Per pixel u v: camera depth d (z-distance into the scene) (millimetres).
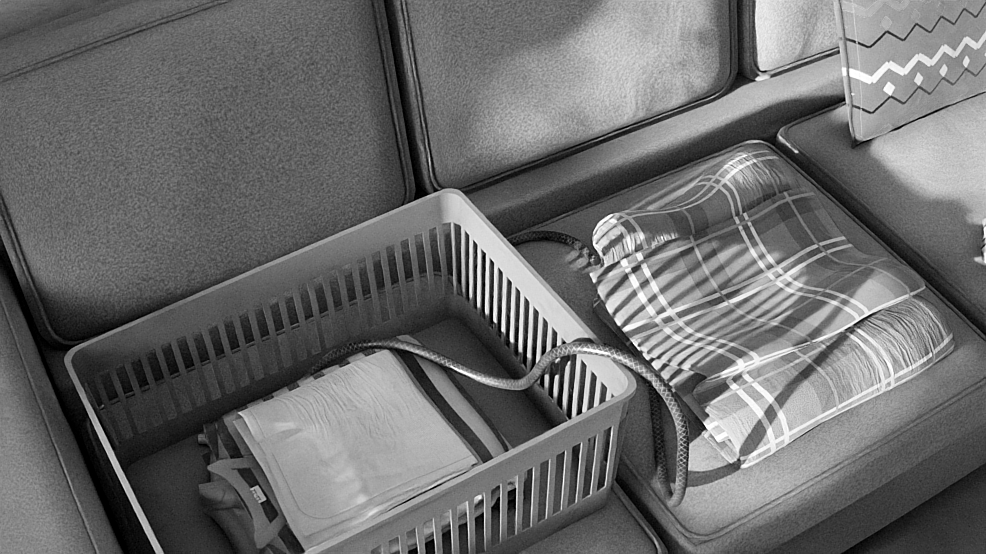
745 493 1382
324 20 1456
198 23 1395
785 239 1589
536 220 1749
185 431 1442
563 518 1328
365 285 1658
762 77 1884
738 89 1873
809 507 1418
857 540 1648
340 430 1345
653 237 1545
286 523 1279
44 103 1337
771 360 1418
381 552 1282
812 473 1407
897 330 1454
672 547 1381
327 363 1455
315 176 1562
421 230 1460
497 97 1624
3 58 1333
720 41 1776
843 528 1591
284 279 1390
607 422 1240
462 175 1680
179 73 1393
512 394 1482
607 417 1234
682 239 1548
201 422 1447
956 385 1485
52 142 1356
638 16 1668
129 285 1495
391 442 1331
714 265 1552
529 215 1735
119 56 1364
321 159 1555
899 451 1458
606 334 1553
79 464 1278
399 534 1165
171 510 1376
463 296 1540
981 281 1598
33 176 1371
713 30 1755
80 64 1349
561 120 1691
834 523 1563
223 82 1423
